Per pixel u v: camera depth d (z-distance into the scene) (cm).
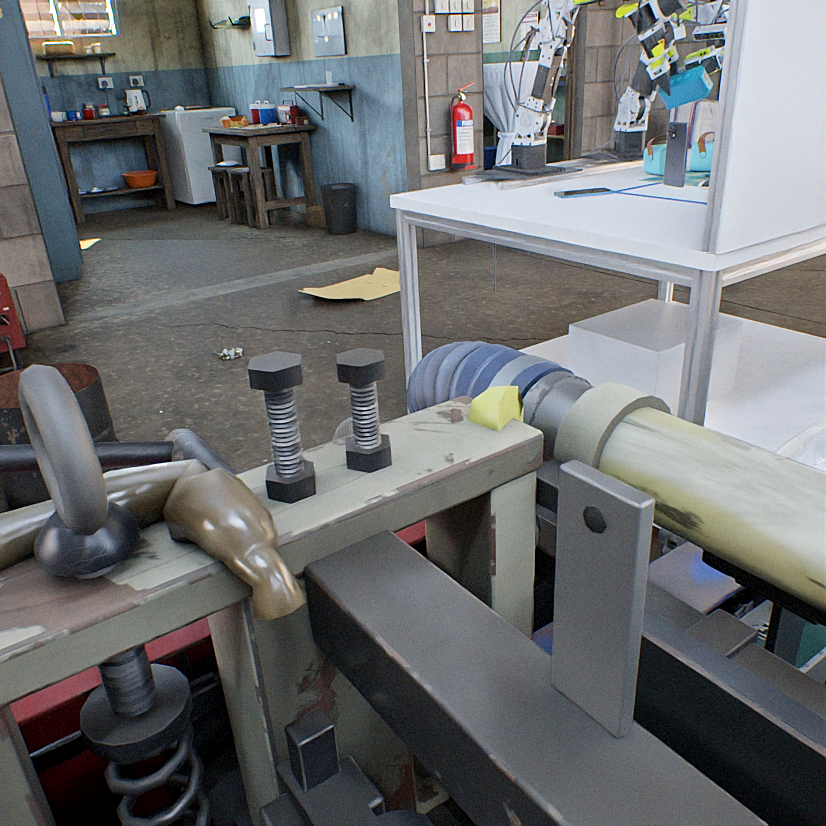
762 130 128.7
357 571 27.7
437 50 463.2
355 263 478.2
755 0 116.7
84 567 24.5
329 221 561.3
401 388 290.4
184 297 425.6
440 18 457.2
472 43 476.2
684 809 18.4
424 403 46.8
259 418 272.0
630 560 17.8
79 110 679.7
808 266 418.0
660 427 33.9
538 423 38.2
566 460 36.1
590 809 18.5
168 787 43.6
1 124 343.8
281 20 579.7
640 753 19.9
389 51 489.4
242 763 36.2
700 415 150.5
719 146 127.2
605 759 19.8
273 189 669.7
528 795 19.1
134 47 689.2
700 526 31.3
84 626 23.7
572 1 195.3
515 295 396.1
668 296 296.9
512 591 36.8
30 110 434.8
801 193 142.3
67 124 632.2
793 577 28.3
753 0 116.4
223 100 720.2
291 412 28.5
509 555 35.7
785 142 133.8
